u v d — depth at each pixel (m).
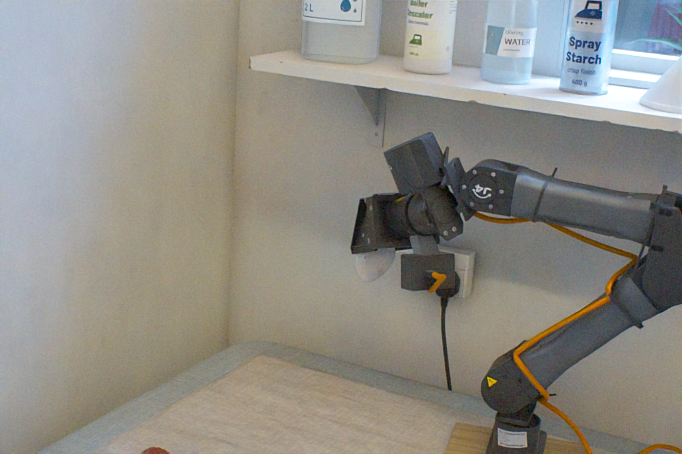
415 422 1.644
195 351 1.939
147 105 1.692
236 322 2.010
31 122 1.481
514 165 1.443
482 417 1.673
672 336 1.629
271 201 1.915
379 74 1.549
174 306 1.857
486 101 1.472
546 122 1.648
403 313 1.839
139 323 1.779
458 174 1.455
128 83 1.642
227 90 1.873
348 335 1.900
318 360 1.844
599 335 1.409
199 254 1.893
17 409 1.564
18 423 1.572
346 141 1.818
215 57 1.824
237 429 1.589
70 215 1.585
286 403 1.680
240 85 1.892
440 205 1.445
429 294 1.807
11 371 1.539
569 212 1.382
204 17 1.777
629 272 1.394
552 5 1.605
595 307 1.389
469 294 1.755
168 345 1.863
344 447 1.557
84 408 1.697
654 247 1.345
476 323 1.778
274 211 1.916
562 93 1.487
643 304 1.375
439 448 1.571
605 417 1.708
